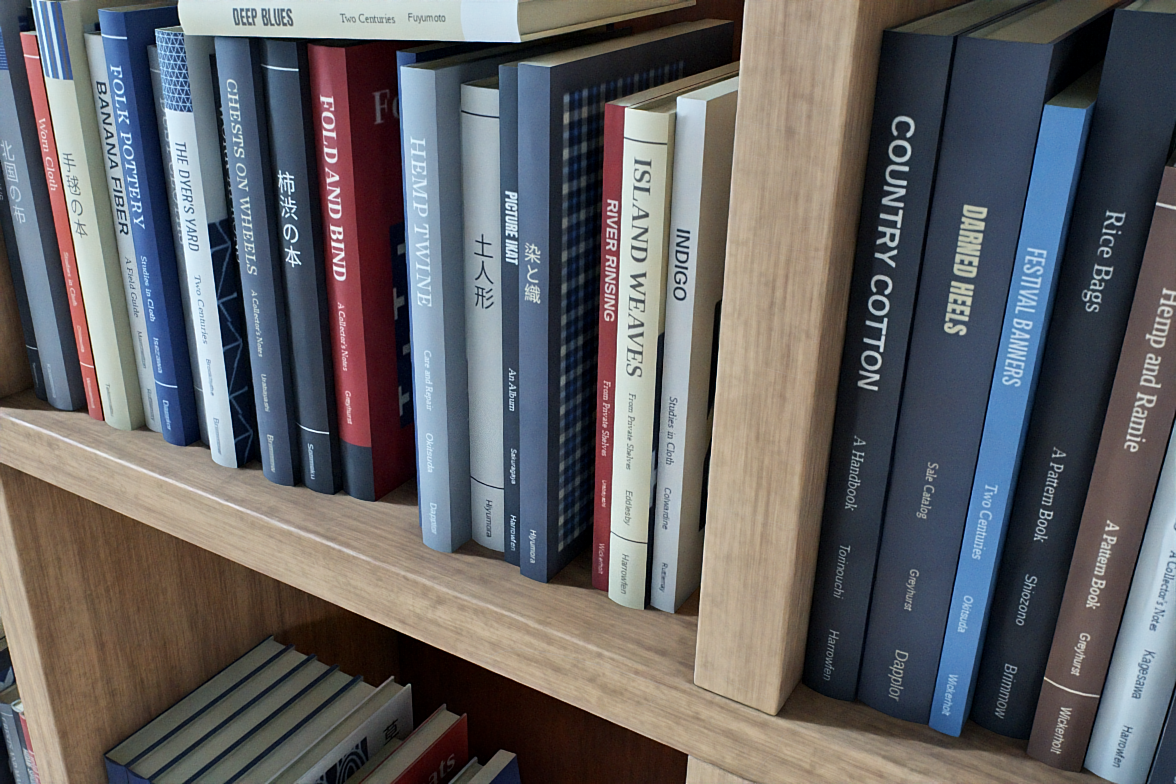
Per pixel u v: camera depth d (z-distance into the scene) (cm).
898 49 39.4
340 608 113.3
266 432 65.5
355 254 58.9
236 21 54.9
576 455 57.6
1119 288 40.0
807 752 49.1
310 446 64.8
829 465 46.9
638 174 47.5
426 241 53.4
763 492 45.6
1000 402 42.4
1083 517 42.9
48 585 82.7
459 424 58.2
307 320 61.3
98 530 85.4
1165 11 39.4
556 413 54.8
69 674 86.2
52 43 62.5
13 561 80.4
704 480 55.4
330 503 64.8
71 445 70.9
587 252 53.7
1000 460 43.1
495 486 59.1
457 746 96.2
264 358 63.3
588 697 54.9
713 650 49.9
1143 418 40.3
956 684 47.6
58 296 71.7
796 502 44.9
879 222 41.9
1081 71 43.4
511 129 50.0
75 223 67.2
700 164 46.7
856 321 43.8
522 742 119.0
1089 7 49.6
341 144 56.5
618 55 51.9
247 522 64.2
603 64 50.9
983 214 40.1
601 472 55.0
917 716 49.2
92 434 71.8
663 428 52.4
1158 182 38.3
